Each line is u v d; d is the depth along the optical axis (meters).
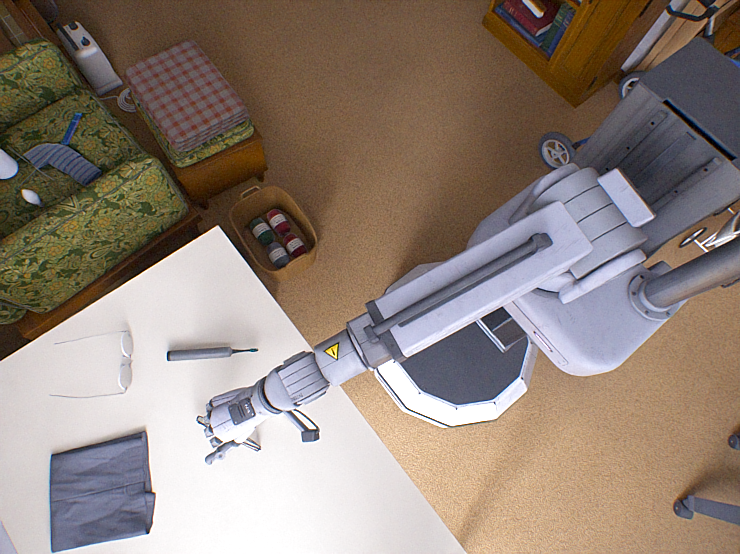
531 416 1.734
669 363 1.839
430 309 0.653
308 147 2.087
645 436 1.735
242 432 0.741
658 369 1.828
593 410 1.756
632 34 1.920
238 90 2.173
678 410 1.776
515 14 2.264
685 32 1.984
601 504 1.643
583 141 1.915
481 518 1.603
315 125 2.131
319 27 2.340
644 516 1.638
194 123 1.550
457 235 1.979
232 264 1.023
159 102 1.570
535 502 1.632
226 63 2.224
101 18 2.273
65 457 0.859
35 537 0.822
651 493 1.666
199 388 0.927
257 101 2.158
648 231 0.791
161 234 1.656
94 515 0.831
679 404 1.785
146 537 0.832
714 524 1.643
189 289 0.997
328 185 2.025
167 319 0.972
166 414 0.907
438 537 0.861
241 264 1.024
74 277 1.460
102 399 0.909
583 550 1.588
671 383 1.812
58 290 1.452
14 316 1.432
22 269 1.283
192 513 0.850
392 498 0.879
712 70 0.663
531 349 1.571
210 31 2.287
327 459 0.896
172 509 0.850
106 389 0.916
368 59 2.287
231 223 1.748
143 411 0.906
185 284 1.001
